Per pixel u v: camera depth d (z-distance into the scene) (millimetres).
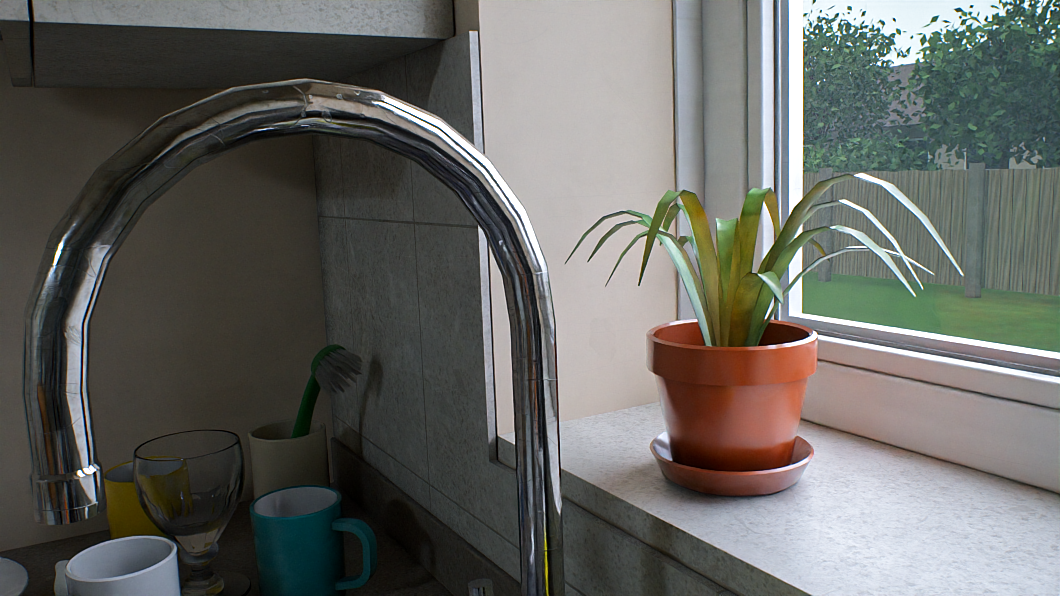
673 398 552
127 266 946
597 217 725
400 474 884
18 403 906
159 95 944
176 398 987
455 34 689
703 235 543
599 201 724
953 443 582
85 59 701
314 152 1029
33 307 307
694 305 575
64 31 576
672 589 499
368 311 917
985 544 460
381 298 877
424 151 375
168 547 691
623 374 756
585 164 713
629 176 737
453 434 754
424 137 372
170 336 977
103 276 319
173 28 586
